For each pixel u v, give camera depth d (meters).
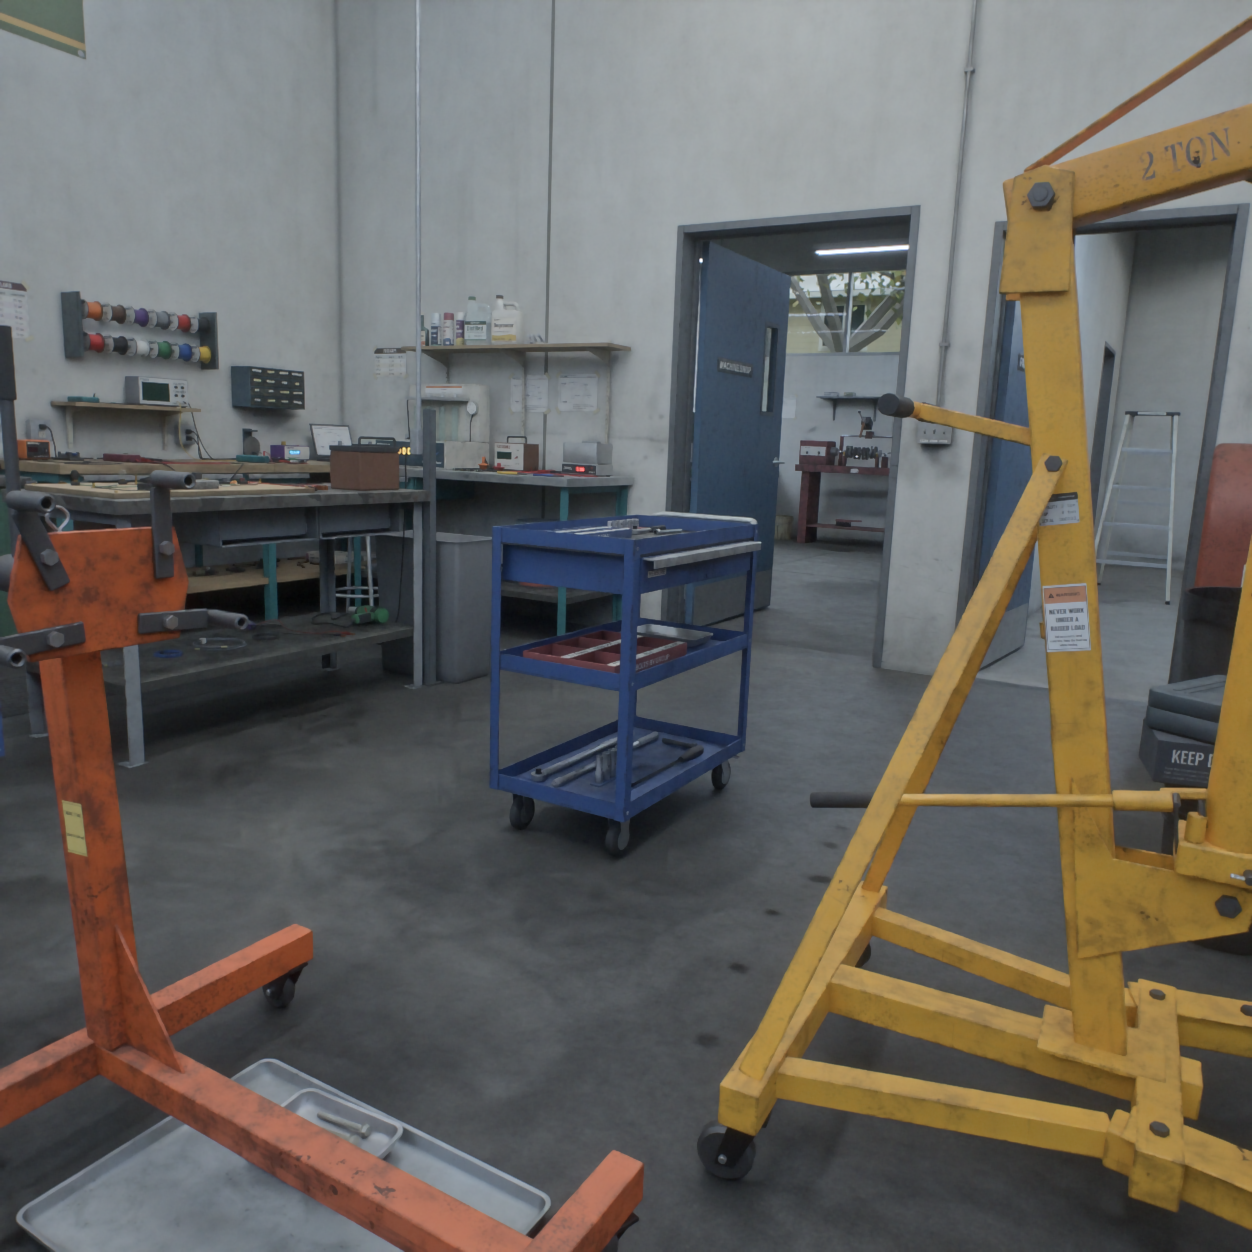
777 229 5.128
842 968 1.770
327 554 4.534
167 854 2.554
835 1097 1.467
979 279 4.590
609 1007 1.940
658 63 5.241
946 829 2.929
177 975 1.994
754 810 3.023
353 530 4.030
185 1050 1.756
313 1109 1.585
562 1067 1.749
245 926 2.201
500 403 6.071
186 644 3.776
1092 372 8.333
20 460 4.696
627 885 2.477
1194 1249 1.397
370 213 6.382
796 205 4.974
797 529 12.296
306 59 6.153
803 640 5.743
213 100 5.647
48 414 5.075
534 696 4.263
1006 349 4.765
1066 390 1.428
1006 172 4.470
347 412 6.729
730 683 4.632
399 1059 1.754
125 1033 1.521
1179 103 4.105
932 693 1.444
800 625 6.228
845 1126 1.624
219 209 5.766
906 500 4.903
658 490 5.600
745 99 5.031
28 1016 1.838
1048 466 1.429
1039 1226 1.428
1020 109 4.406
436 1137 1.562
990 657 5.205
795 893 2.469
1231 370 4.143
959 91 4.521
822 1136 1.598
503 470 5.928
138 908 2.264
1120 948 1.500
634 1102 1.663
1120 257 9.061
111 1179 1.445
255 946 1.817
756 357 6.179
